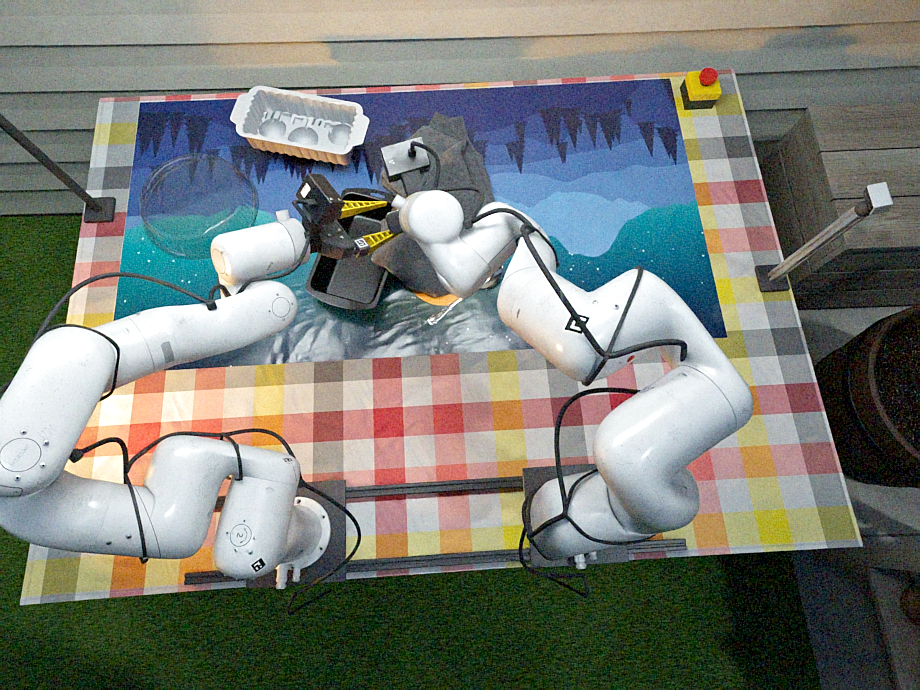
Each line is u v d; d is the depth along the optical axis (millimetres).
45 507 695
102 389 684
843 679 1669
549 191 1352
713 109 1428
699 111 1426
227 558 784
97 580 1084
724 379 573
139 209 1329
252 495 805
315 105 1324
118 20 1344
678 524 581
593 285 1277
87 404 668
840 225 1048
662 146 1393
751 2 1368
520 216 727
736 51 1508
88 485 718
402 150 871
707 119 1419
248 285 869
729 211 1339
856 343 1665
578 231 1319
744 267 1294
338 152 1264
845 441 1694
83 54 1435
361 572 1090
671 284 1279
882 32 1476
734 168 1375
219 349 812
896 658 1473
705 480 1148
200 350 804
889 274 1721
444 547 1105
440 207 760
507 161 1377
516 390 1202
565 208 1338
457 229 773
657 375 1215
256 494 806
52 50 1421
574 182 1360
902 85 1662
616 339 576
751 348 1235
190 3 1308
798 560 1766
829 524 1124
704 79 1360
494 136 1399
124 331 764
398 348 1228
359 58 1474
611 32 1422
